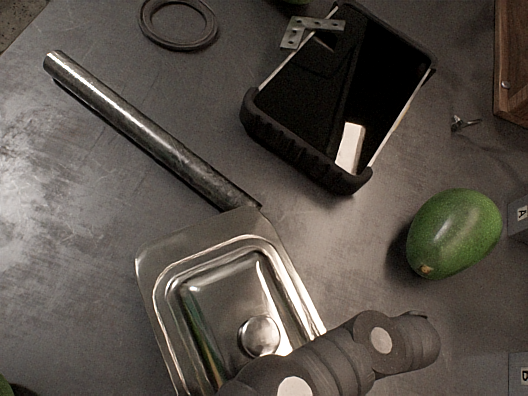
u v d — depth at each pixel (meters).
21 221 0.302
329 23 0.409
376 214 0.375
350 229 0.361
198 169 0.326
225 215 0.313
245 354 0.246
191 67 0.403
